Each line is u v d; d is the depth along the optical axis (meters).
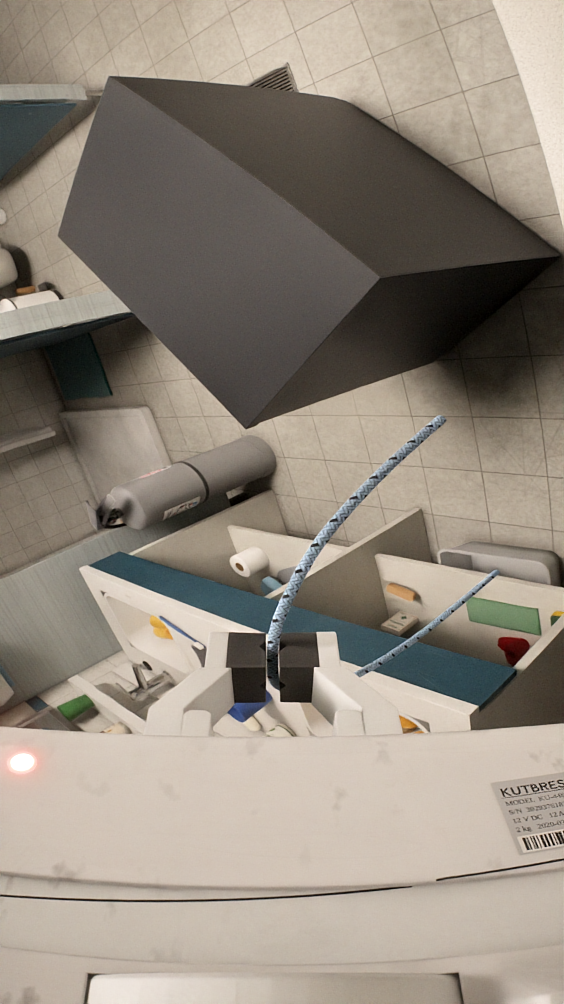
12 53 2.046
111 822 0.095
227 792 0.102
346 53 1.222
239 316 1.056
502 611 1.571
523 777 0.103
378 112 1.282
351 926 0.078
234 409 1.210
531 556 1.644
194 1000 0.057
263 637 0.158
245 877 0.086
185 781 0.105
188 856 0.089
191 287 1.100
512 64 1.003
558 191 0.424
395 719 0.128
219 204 0.935
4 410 3.216
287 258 0.908
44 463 3.425
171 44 1.530
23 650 2.010
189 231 1.019
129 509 2.017
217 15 1.362
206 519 2.283
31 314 1.842
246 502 2.383
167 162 0.955
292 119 1.072
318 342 0.964
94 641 2.190
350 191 0.951
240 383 1.155
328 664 0.147
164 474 2.101
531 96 0.385
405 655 1.174
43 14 1.787
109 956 0.073
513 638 1.585
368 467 2.024
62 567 2.068
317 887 0.084
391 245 0.887
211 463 2.186
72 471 3.548
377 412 1.869
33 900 0.081
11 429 3.262
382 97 1.248
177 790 0.103
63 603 2.089
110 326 2.655
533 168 1.133
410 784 0.103
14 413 3.257
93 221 1.194
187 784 0.104
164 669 1.939
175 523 2.348
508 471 1.645
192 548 2.251
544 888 0.082
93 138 1.044
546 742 0.110
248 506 2.393
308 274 0.899
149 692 1.879
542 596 1.455
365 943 0.075
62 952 0.073
